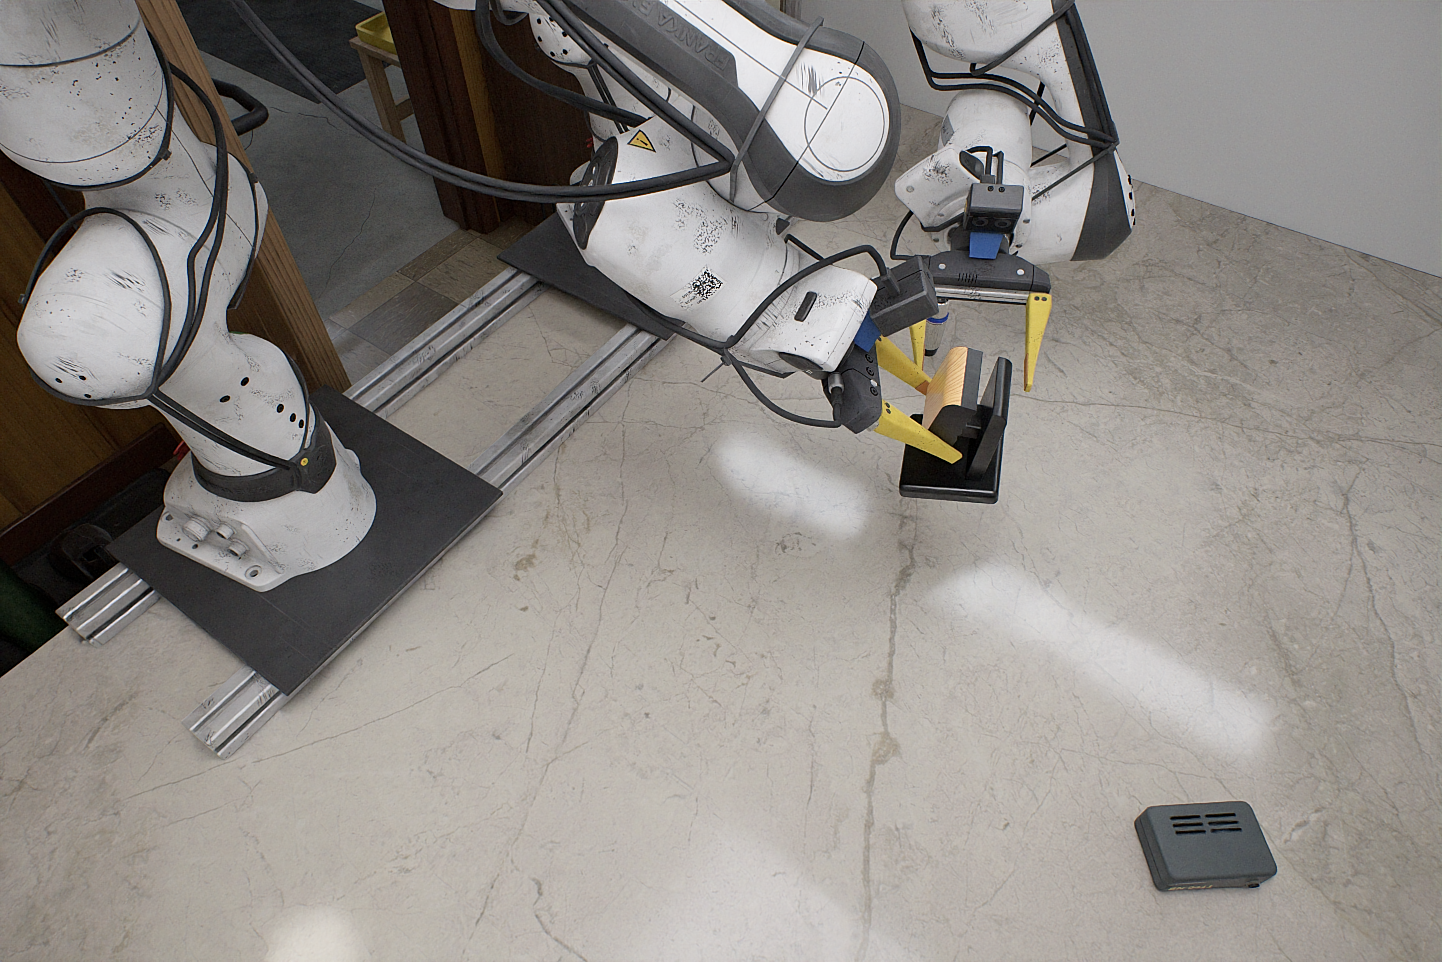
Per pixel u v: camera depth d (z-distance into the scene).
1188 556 1.004
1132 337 1.221
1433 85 1.153
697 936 0.773
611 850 0.817
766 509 1.051
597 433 1.127
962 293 0.808
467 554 1.017
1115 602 0.969
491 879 0.803
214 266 0.718
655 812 0.837
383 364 1.149
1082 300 1.269
